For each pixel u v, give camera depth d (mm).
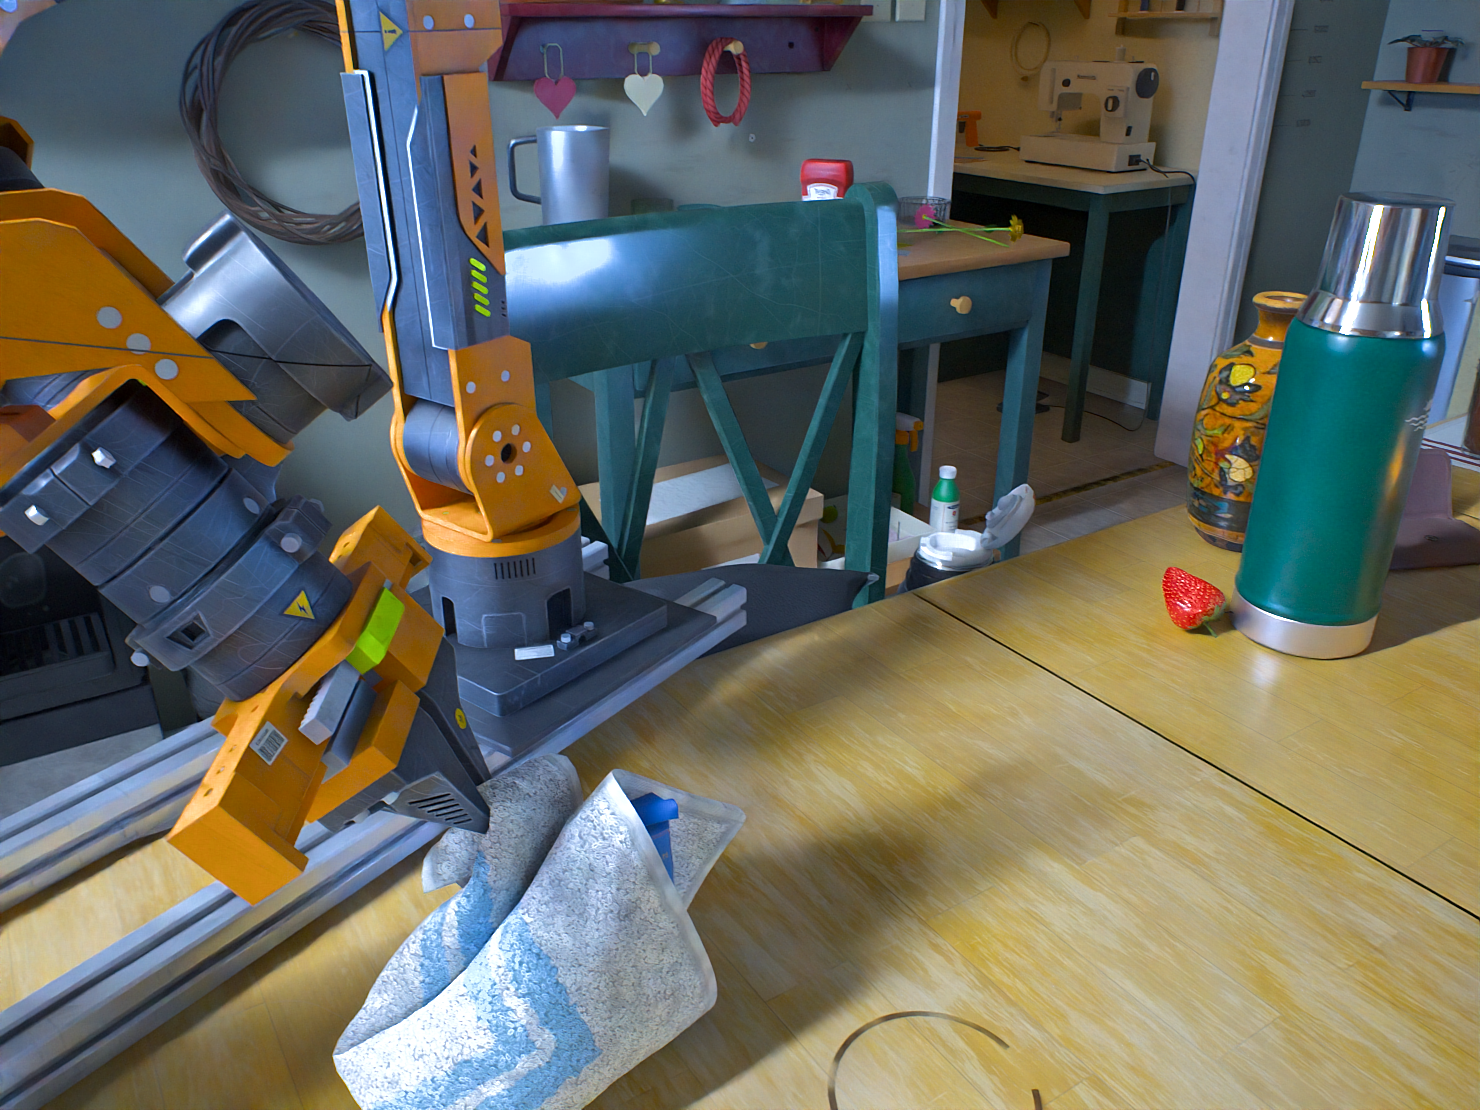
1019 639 803
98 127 1566
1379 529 737
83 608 1520
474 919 434
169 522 357
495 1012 416
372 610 399
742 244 1129
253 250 350
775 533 1226
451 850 444
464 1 556
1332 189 3145
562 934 422
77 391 416
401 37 550
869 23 2167
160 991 496
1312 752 679
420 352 628
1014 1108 458
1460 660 776
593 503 2063
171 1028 495
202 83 1601
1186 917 555
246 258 350
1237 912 558
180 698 1905
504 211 1913
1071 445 3418
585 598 747
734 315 1139
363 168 595
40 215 364
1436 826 617
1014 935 545
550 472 678
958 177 3580
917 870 586
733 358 1794
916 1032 493
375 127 580
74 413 345
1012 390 2209
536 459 666
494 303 614
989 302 2051
